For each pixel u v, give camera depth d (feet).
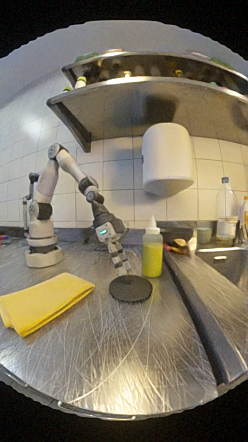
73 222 2.515
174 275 1.009
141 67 1.197
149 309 0.631
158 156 1.421
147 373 0.245
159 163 1.423
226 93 0.743
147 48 1.716
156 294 0.776
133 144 2.220
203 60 0.670
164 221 2.167
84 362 0.291
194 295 0.582
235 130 1.471
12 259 1.278
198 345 0.331
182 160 1.357
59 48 1.247
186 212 2.156
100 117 1.628
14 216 2.809
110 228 0.889
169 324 0.498
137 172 2.248
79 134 1.992
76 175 1.085
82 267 1.243
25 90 2.633
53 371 0.211
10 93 2.591
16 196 2.758
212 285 0.593
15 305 0.486
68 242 2.417
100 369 0.266
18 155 2.695
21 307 0.485
